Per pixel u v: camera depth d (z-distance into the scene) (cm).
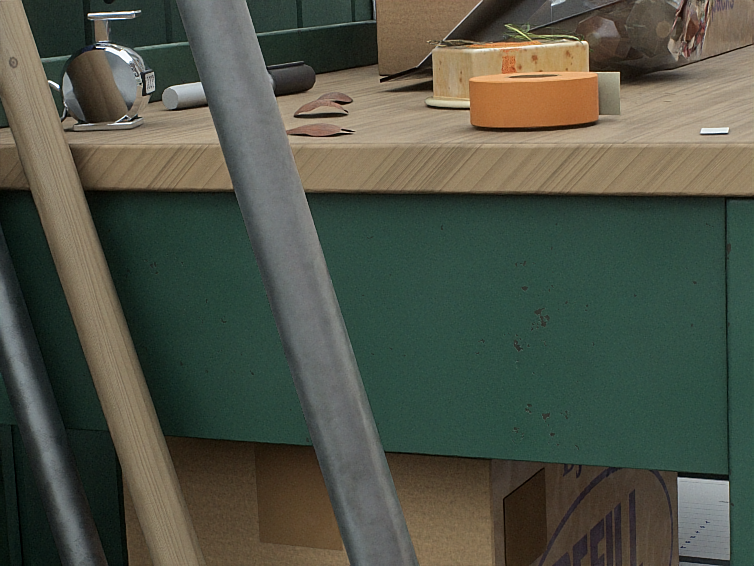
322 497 95.1
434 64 104.6
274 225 66.0
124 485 100.2
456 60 102.4
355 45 145.4
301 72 119.5
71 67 97.8
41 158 89.5
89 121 98.2
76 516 92.2
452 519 92.3
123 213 92.2
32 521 135.7
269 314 89.9
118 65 97.6
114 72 97.7
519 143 82.4
